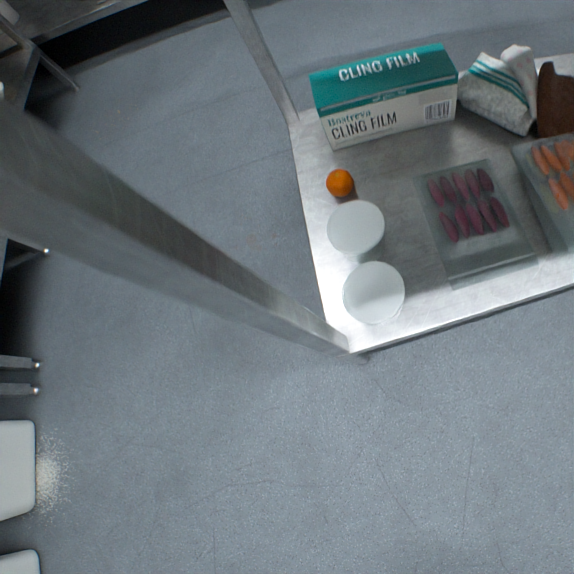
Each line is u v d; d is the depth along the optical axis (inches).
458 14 44.10
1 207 3.48
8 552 25.26
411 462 27.38
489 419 28.17
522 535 25.38
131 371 30.20
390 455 27.58
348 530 25.91
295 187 35.53
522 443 27.50
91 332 31.55
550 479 26.56
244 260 33.19
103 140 39.72
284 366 29.97
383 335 22.50
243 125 38.78
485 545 25.28
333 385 29.38
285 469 27.41
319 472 27.30
